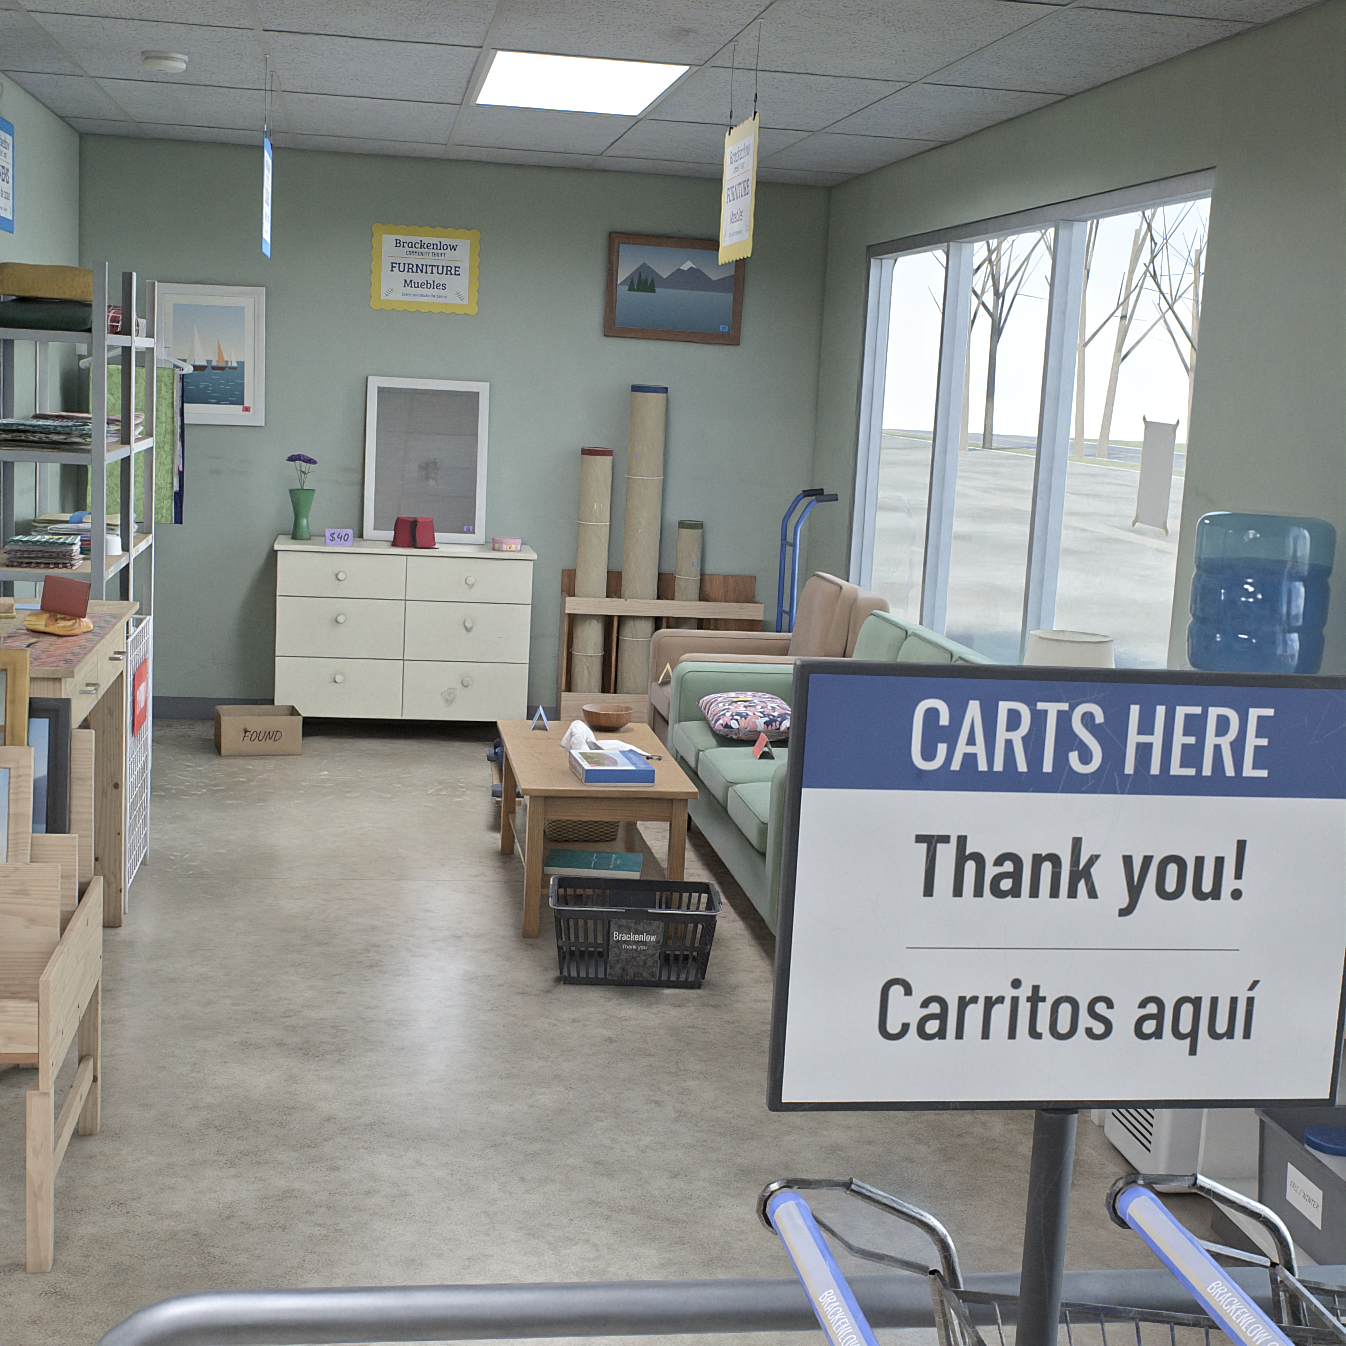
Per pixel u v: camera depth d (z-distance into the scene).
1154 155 5.005
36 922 3.461
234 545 8.379
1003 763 0.754
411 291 8.318
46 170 7.229
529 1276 3.441
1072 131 5.597
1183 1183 1.478
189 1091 4.214
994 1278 1.568
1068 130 5.630
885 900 0.755
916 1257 3.600
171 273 8.157
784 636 7.693
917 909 0.758
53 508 7.616
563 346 8.458
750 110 6.262
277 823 6.671
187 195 8.116
